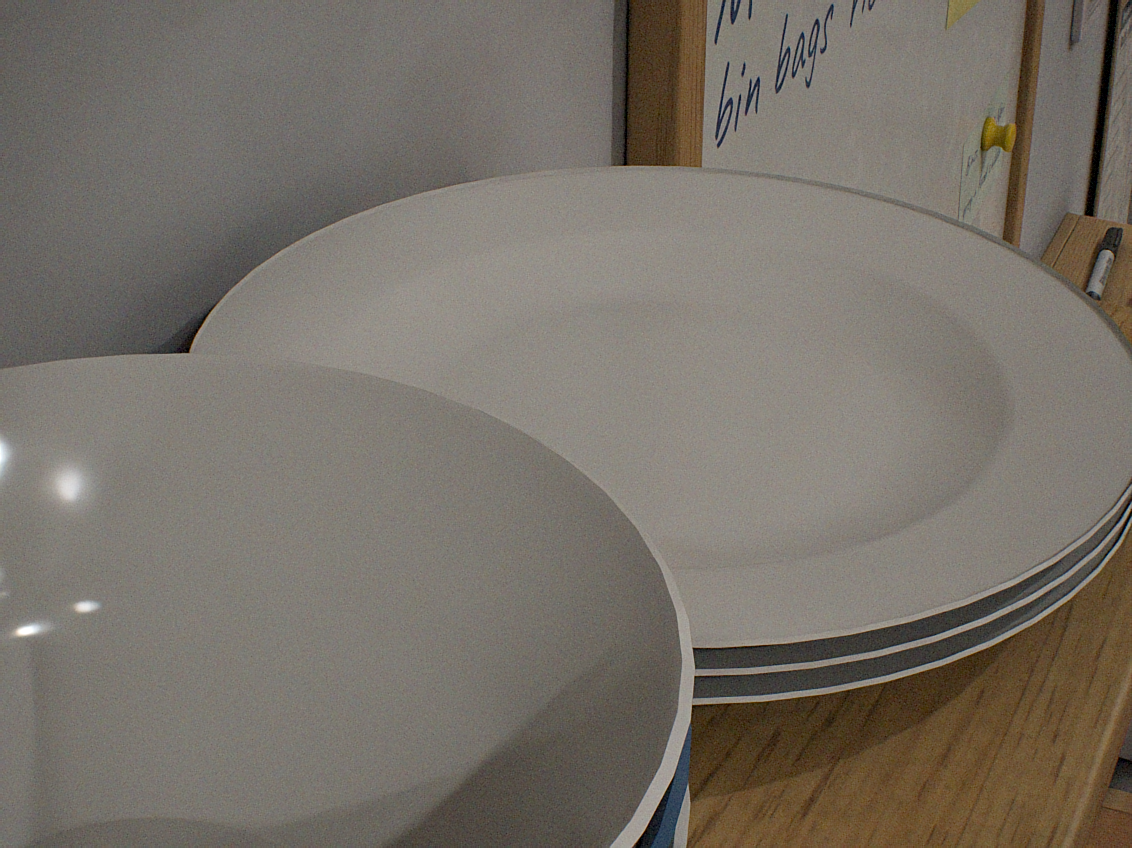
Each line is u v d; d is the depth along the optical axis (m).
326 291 0.443
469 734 0.283
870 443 0.406
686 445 0.405
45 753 0.294
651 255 0.471
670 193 0.488
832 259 0.464
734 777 0.343
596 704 0.257
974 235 0.466
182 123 0.429
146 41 0.409
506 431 0.281
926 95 1.011
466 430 0.285
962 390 0.417
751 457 0.401
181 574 0.305
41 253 0.392
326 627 0.300
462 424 0.286
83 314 0.411
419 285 0.451
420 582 0.292
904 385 0.426
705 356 0.437
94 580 0.303
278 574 0.302
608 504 0.264
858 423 0.413
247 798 0.293
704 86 0.672
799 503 0.386
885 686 0.365
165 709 0.300
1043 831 0.329
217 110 0.441
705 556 0.368
